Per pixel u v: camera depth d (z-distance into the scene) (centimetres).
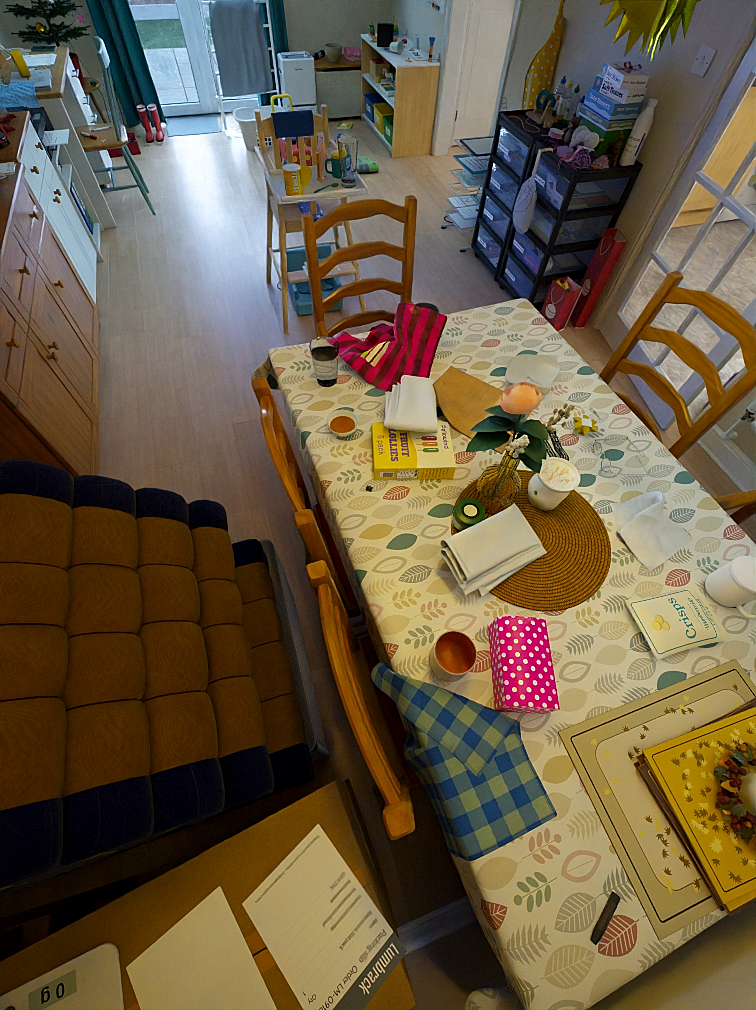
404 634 88.1
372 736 69.5
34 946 61.8
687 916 66.2
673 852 70.4
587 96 210.6
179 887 66.0
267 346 251.0
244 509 192.6
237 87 387.0
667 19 45.2
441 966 97.6
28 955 61.3
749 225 170.1
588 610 92.3
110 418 218.1
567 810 73.4
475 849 70.0
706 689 84.0
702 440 221.0
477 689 83.2
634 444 117.4
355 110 435.1
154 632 68.4
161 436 213.0
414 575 95.2
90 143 285.9
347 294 158.2
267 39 384.5
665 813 72.7
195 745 62.6
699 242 194.6
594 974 62.6
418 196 356.4
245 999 59.9
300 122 211.0
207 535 86.6
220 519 91.1
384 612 90.4
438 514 103.7
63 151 271.2
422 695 81.7
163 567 75.6
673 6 44.3
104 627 63.5
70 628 61.3
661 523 104.1
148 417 219.3
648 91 202.9
